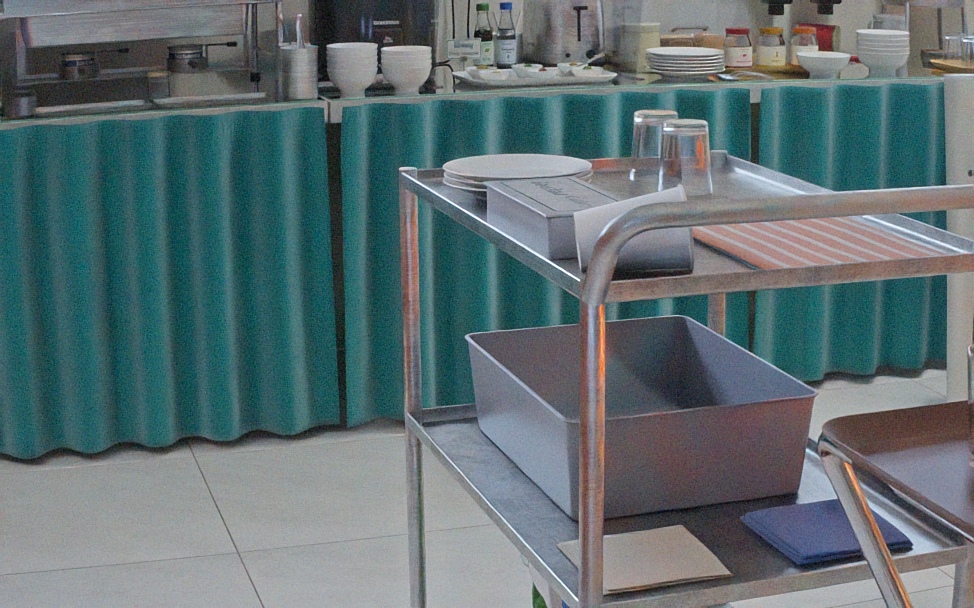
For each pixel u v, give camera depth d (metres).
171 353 3.773
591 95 3.907
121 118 3.652
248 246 3.795
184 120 3.676
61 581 3.083
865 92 4.114
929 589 3.011
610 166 2.425
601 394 1.696
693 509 2.069
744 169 2.401
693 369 2.430
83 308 3.651
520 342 2.399
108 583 3.079
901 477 1.269
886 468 1.289
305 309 3.852
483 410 2.346
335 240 4.602
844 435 1.346
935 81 4.228
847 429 1.353
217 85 4.164
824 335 4.216
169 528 3.357
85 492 3.557
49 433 3.739
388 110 3.801
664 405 2.476
